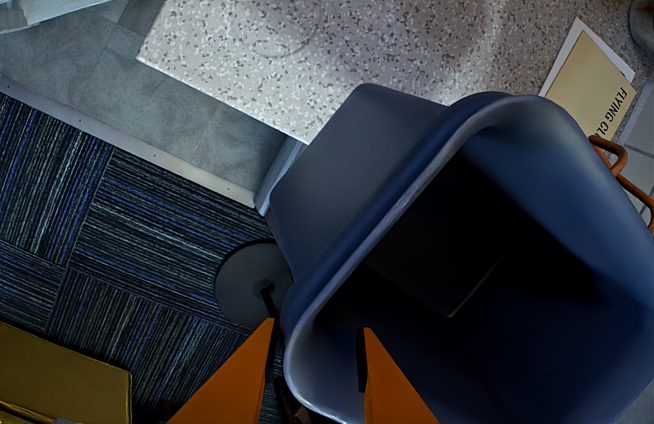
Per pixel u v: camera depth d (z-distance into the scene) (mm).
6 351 1133
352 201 213
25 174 1167
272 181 1293
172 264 1360
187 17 338
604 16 432
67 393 1147
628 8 437
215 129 1277
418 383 231
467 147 248
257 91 370
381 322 260
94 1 970
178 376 1478
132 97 1191
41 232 1225
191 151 1277
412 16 383
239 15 348
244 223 1381
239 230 1384
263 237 1410
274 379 1577
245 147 1314
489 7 398
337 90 386
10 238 1203
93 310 1335
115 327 1370
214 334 1465
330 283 163
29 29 1058
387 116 232
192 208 1327
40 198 1198
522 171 219
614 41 444
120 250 1305
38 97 1117
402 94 242
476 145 234
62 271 1275
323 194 239
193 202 1322
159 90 1205
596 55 439
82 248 1272
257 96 371
